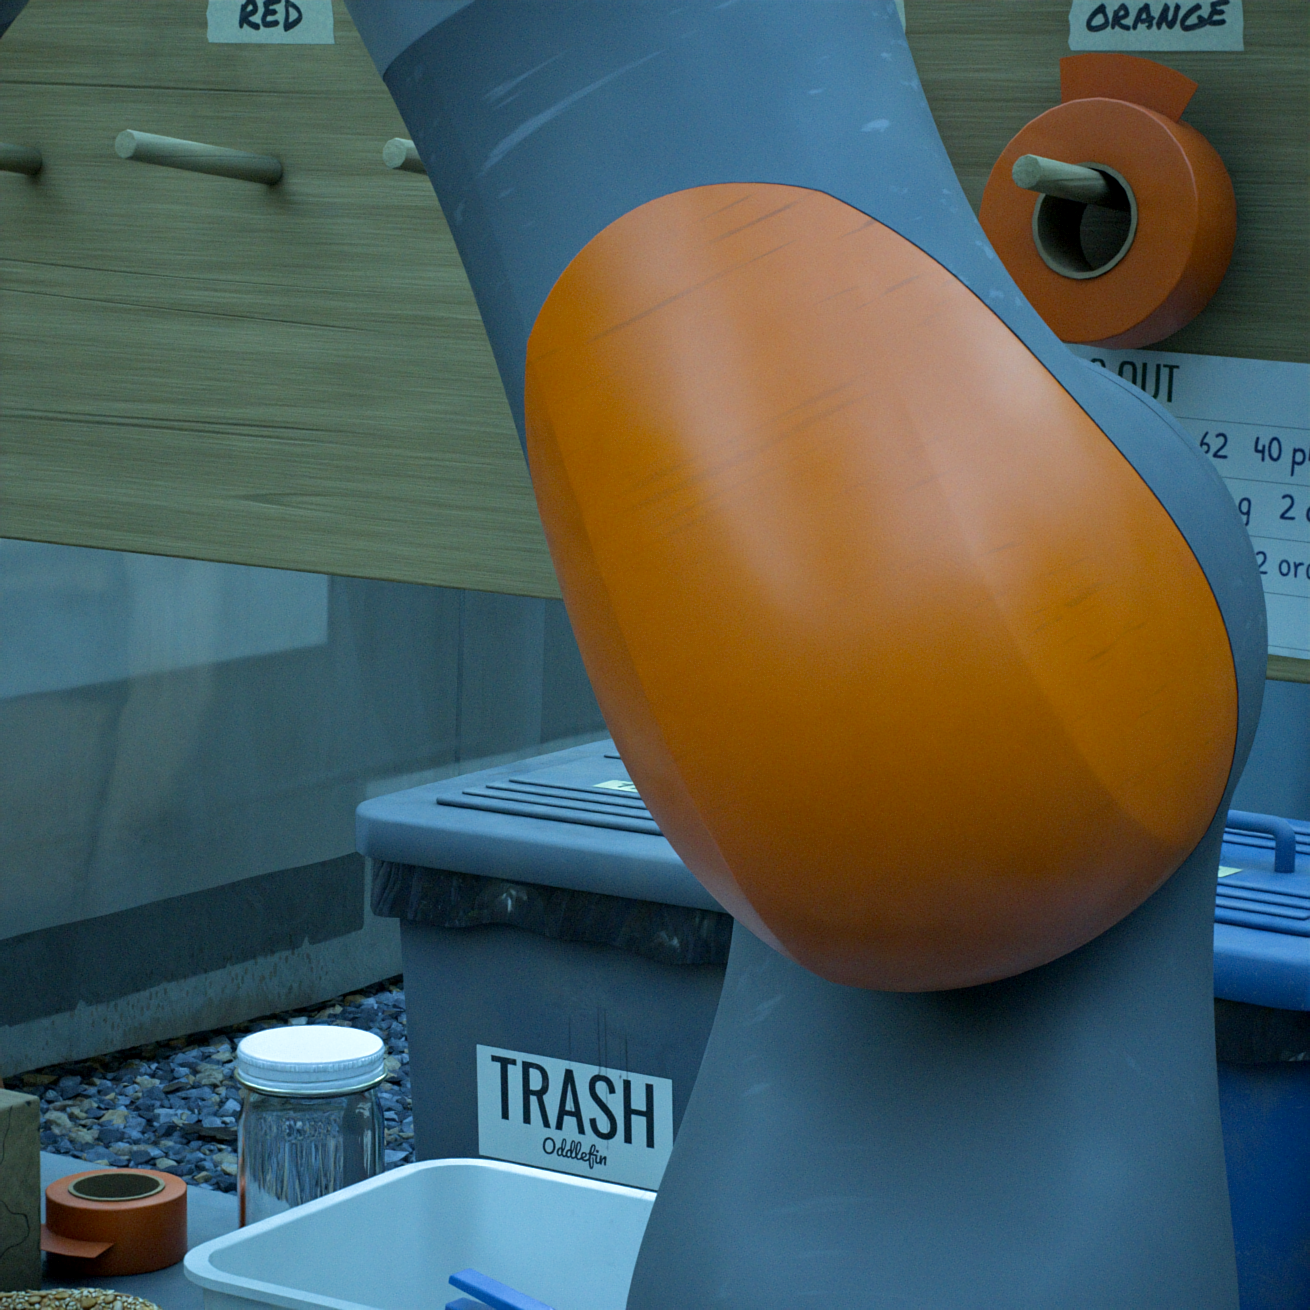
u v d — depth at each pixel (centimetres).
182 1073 472.8
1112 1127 102.7
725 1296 101.0
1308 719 365.1
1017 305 95.9
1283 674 135.5
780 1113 104.1
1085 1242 100.3
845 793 90.9
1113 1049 103.9
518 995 324.9
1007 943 93.9
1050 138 133.4
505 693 524.2
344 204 157.7
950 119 140.5
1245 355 134.8
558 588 153.7
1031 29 138.1
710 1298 101.3
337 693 495.4
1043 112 138.3
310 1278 148.3
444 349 155.6
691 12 95.8
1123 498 94.5
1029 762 90.8
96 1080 469.6
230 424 162.8
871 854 91.4
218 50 160.6
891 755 90.5
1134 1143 102.7
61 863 458.6
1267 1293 287.1
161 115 162.9
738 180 94.3
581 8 96.1
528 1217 153.5
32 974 457.0
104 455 167.3
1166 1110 103.8
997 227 134.6
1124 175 131.8
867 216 94.1
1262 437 134.7
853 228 93.8
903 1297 98.8
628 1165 321.5
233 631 478.5
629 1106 320.4
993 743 90.5
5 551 445.5
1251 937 284.4
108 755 462.5
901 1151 102.0
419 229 155.6
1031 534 91.7
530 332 96.6
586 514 94.6
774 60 95.5
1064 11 137.3
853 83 96.1
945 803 90.7
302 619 488.2
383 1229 152.1
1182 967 105.6
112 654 461.0
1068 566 92.1
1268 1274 286.8
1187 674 94.7
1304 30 132.0
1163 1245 101.6
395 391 157.4
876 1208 100.8
